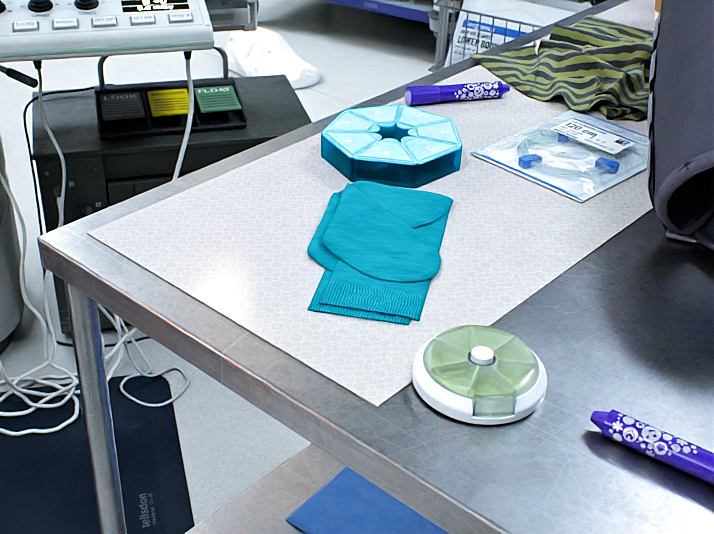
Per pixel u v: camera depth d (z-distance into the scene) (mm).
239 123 2014
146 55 3570
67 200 1957
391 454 613
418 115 981
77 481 1764
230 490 1774
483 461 610
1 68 1533
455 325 728
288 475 1213
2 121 3060
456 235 838
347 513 1158
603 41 1214
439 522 600
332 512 1160
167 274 774
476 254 813
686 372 691
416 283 764
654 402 663
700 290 780
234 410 1956
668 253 827
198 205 868
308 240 824
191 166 2003
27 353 2089
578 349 710
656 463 613
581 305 758
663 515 577
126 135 1961
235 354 693
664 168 783
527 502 582
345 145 918
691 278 795
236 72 3438
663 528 568
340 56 3621
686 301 767
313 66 3441
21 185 2714
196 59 3552
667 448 603
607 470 607
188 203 871
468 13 2042
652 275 797
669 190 767
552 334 725
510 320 738
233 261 793
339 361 688
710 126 757
